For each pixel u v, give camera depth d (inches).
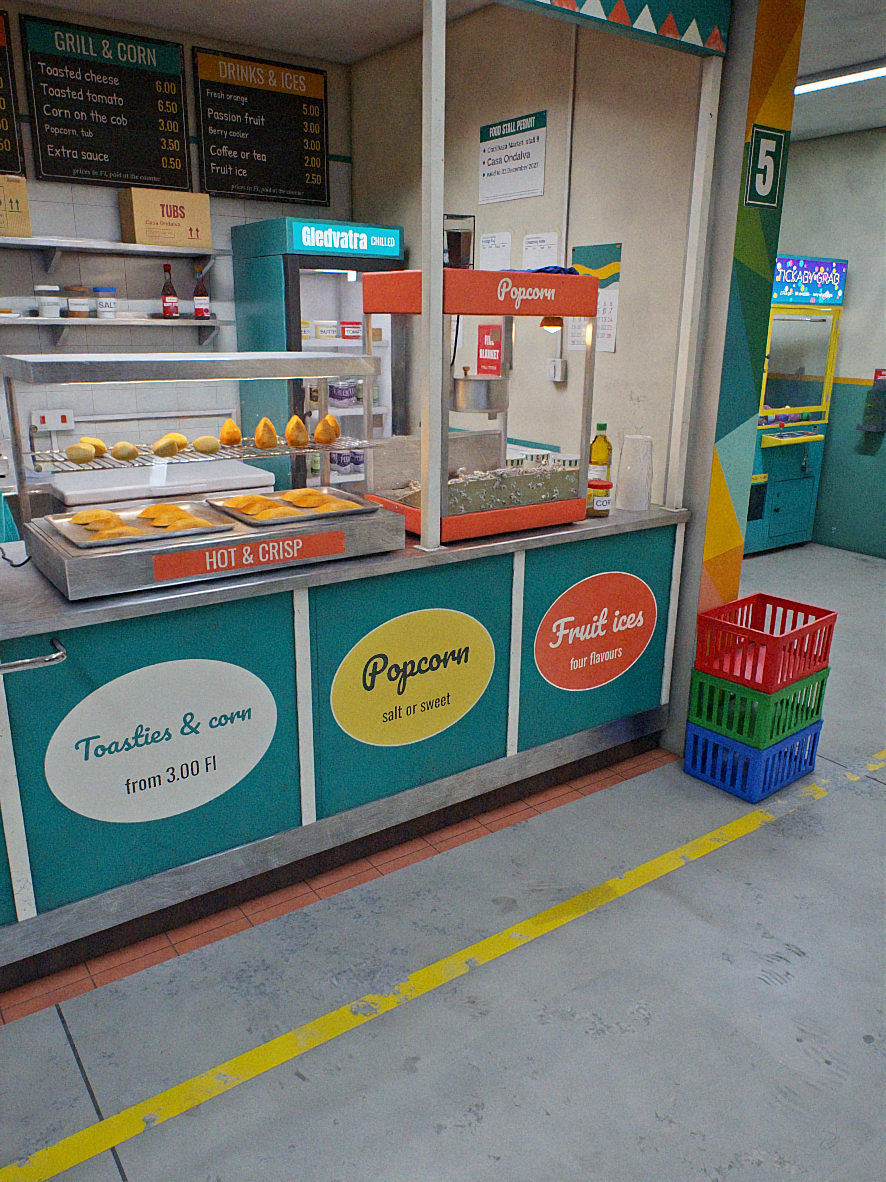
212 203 166.92
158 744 84.54
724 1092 73.25
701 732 121.37
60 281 155.35
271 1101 71.83
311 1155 67.23
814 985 85.27
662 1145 68.46
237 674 87.58
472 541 102.07
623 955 88.94
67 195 152.73
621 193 125.14
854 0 136.88
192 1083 73.37
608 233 128.25
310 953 88.60
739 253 109.93
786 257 216.49
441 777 106.90
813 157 239.87
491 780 111.47
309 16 147.67
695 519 120.63
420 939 90.82
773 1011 81.97
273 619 88.43
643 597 120.30
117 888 85.44
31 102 145.82
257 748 90.98
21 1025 79.13
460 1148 67.97
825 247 241.12
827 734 137.53
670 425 121.57
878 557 242.72
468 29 145.73
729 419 116.65
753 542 237.34
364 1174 65.80
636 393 128.72
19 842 78.83
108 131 153.34
